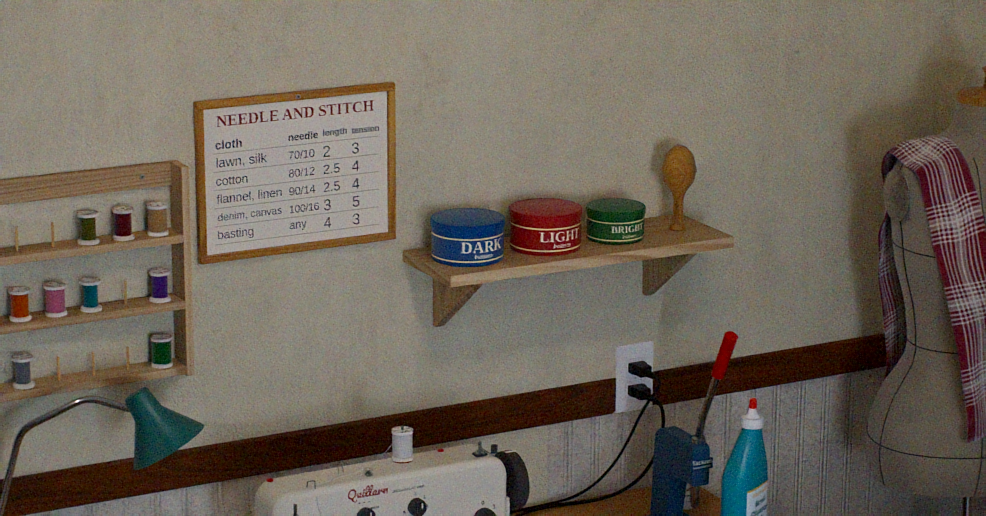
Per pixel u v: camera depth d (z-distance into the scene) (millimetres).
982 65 4439
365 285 3968
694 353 4296
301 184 3865
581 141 4090
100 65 3676
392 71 3900
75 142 3686
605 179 4129
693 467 3987
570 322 4164
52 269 3717
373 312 3986
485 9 3950
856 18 4288
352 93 3862
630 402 4252
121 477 3836
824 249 4373
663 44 4119
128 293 3782
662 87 4138
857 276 4421
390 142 3912
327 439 3988
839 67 4295
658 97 4139
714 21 4155
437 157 3973
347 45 3854
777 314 4359
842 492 4521
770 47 4219
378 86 3879
